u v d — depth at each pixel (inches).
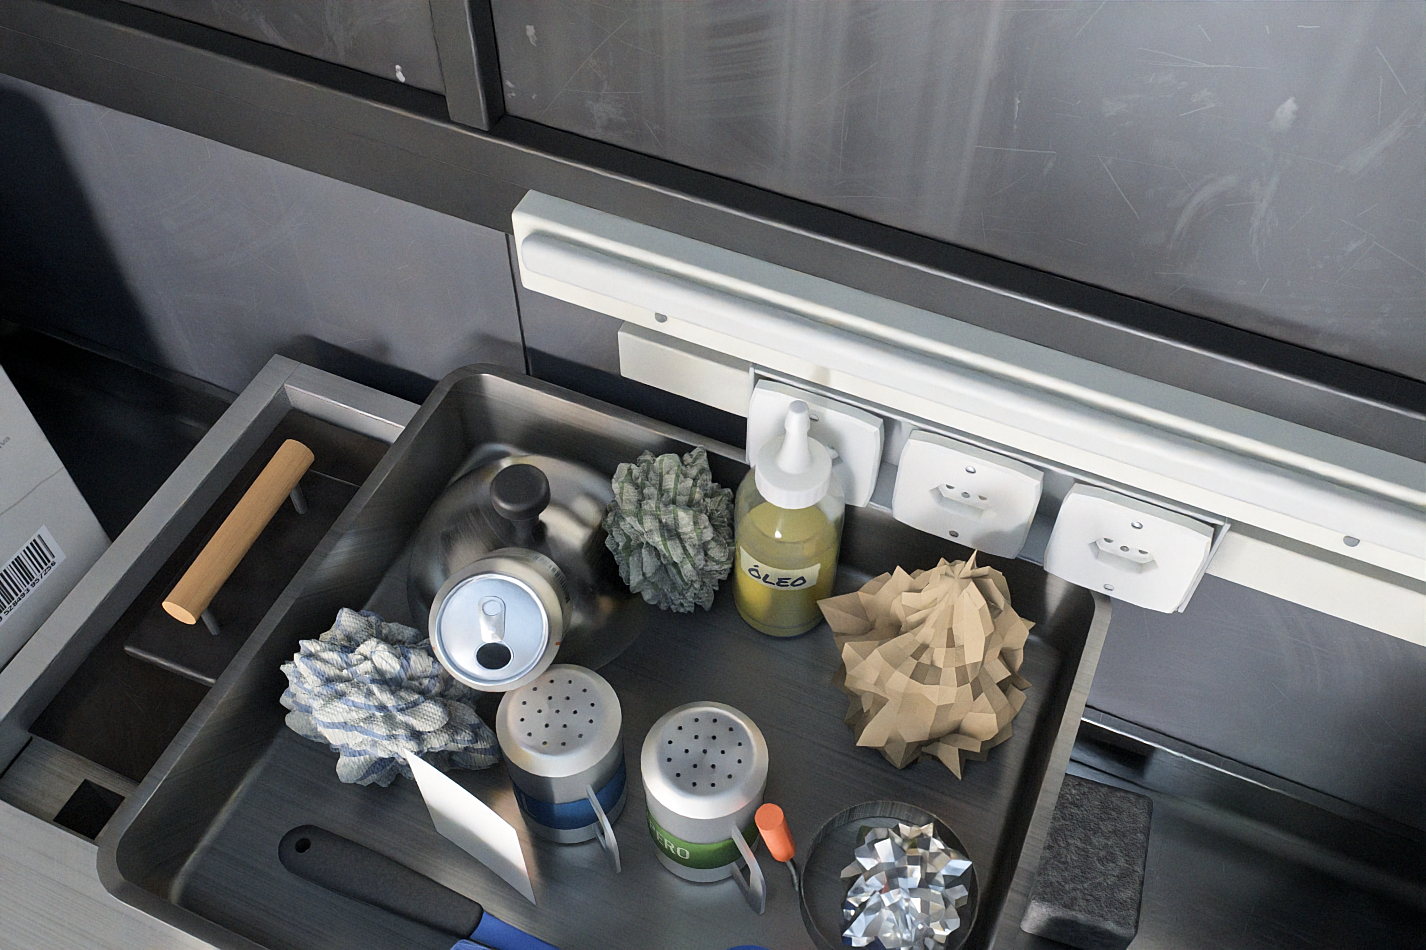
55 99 34.76
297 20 28.88
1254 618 30.79
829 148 25.57
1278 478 24.52
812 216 26.50
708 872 27.93
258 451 36.81
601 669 31.56
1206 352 24.46
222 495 35.89
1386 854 34.97
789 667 31.63
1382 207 21.82
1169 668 33.56
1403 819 34.32
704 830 26.03
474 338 35.13
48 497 38.47
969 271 25.60
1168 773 36.33
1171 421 25.18
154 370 43.27
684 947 27.65
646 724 30.71
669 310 27.68
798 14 23.60
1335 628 29.92
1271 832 36.44
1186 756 35.41
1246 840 36.47
